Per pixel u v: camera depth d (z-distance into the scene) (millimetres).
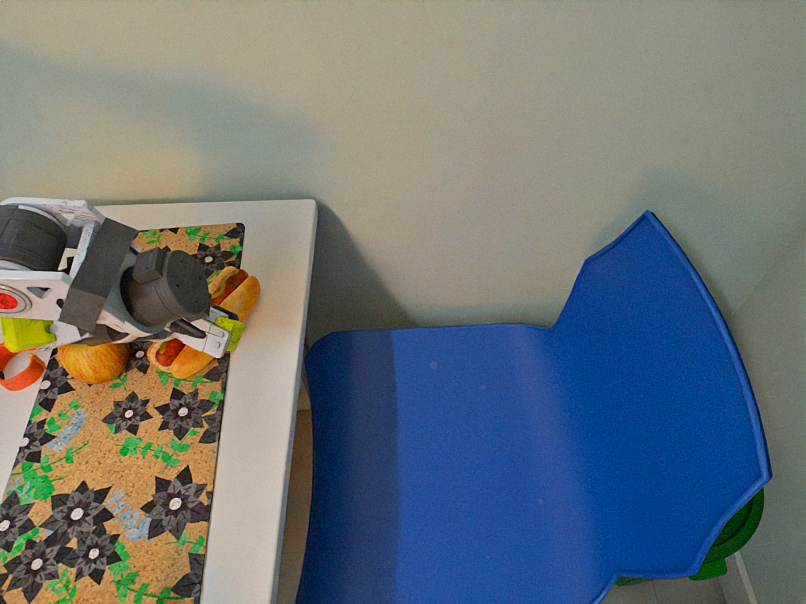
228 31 623
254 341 664
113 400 619
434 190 821
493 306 1066
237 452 584
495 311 1079
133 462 576
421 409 906
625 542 708
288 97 691
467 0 598
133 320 453
